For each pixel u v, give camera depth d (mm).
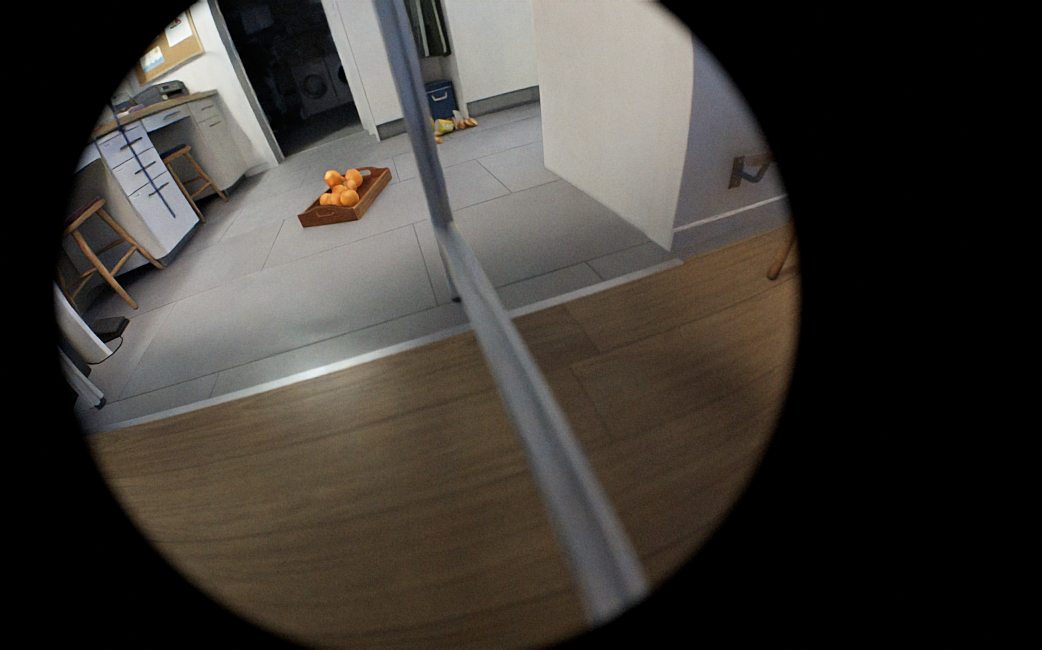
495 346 392
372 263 1055
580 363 593
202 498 552
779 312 540
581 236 892
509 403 339
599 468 450
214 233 1757
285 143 3735
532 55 2047
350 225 1334
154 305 1254
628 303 670
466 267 547
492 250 944
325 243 1261
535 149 1503
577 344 627
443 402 603
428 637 339
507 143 1665
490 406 574
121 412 791
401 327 787
